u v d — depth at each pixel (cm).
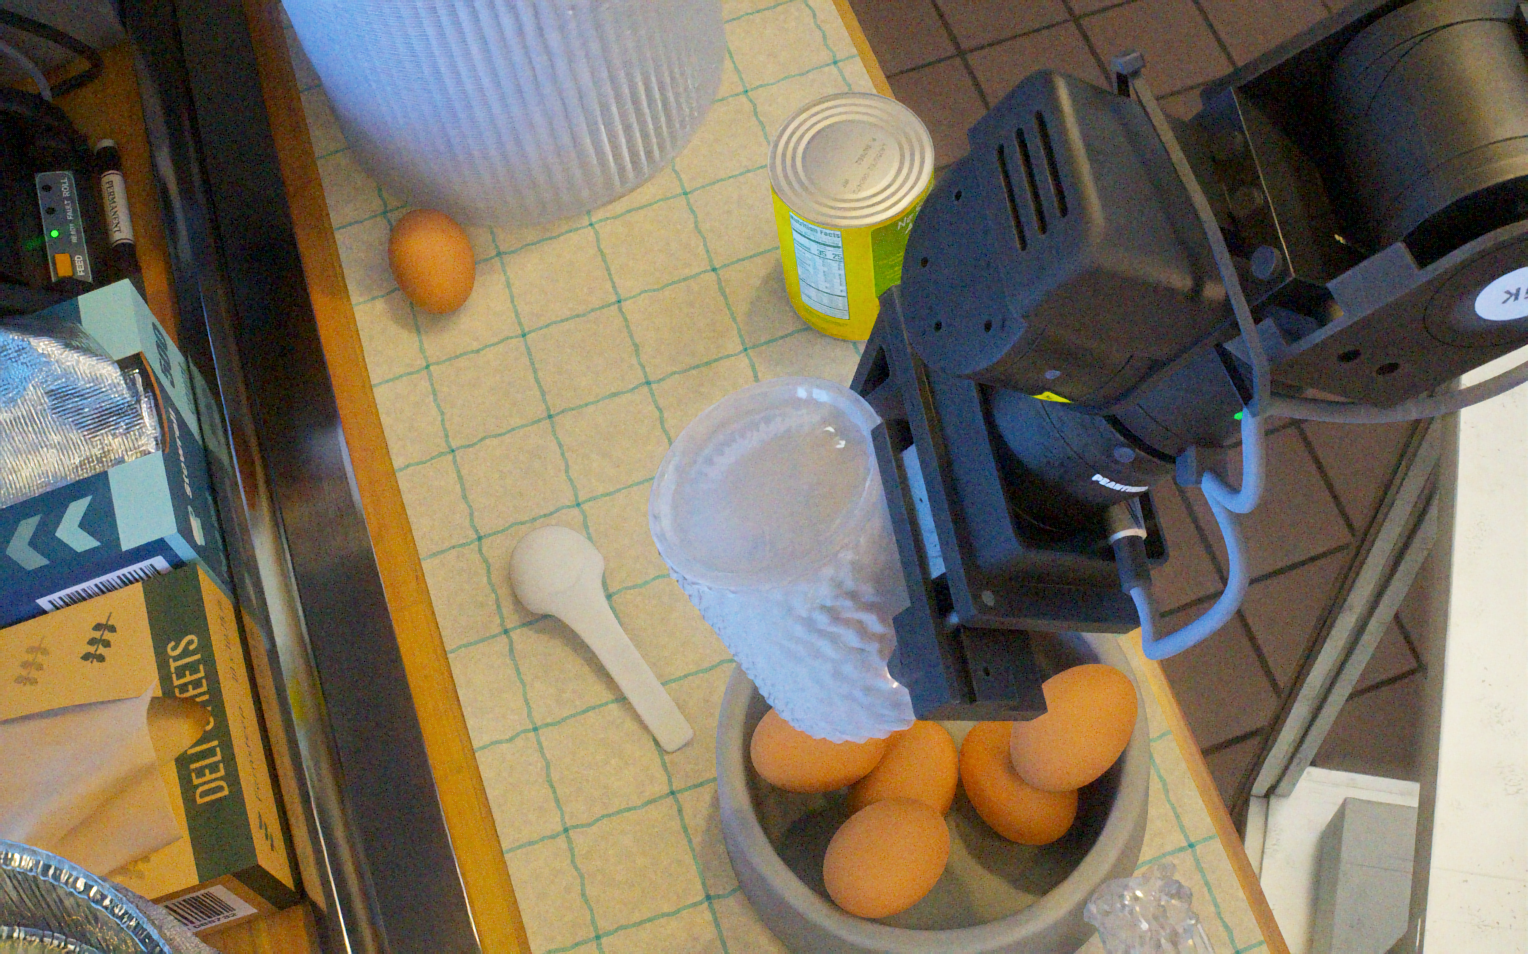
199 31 104.6
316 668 85.9
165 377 87.3
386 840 81.8
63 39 95.0
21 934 64.8
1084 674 71.9
